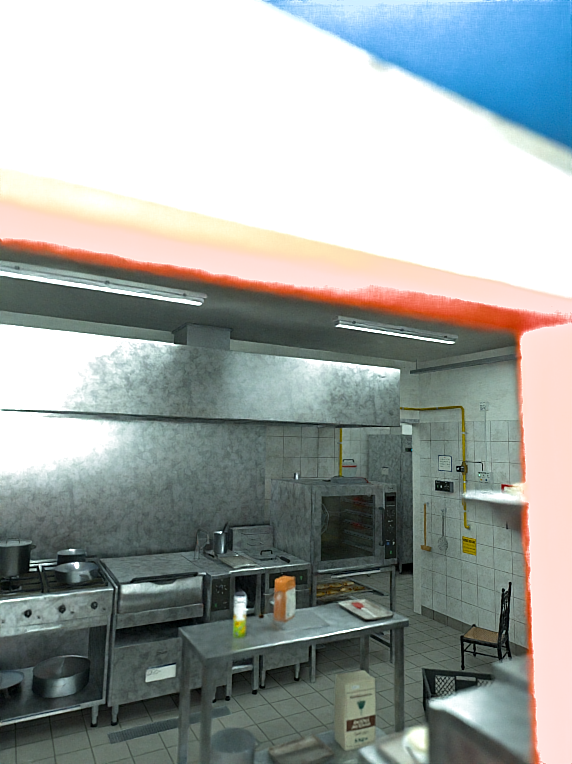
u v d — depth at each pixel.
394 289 0.780
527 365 1.041
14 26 0.530
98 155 0.559
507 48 0.738
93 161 0.556
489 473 4.849
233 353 3.696
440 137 0.822
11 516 3.801
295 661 3.869
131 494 4.225
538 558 0.988
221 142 0.632
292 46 0.699
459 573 5.136
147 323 4.218
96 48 0.569
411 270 0.753
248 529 4.476
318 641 2.540
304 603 3.952
